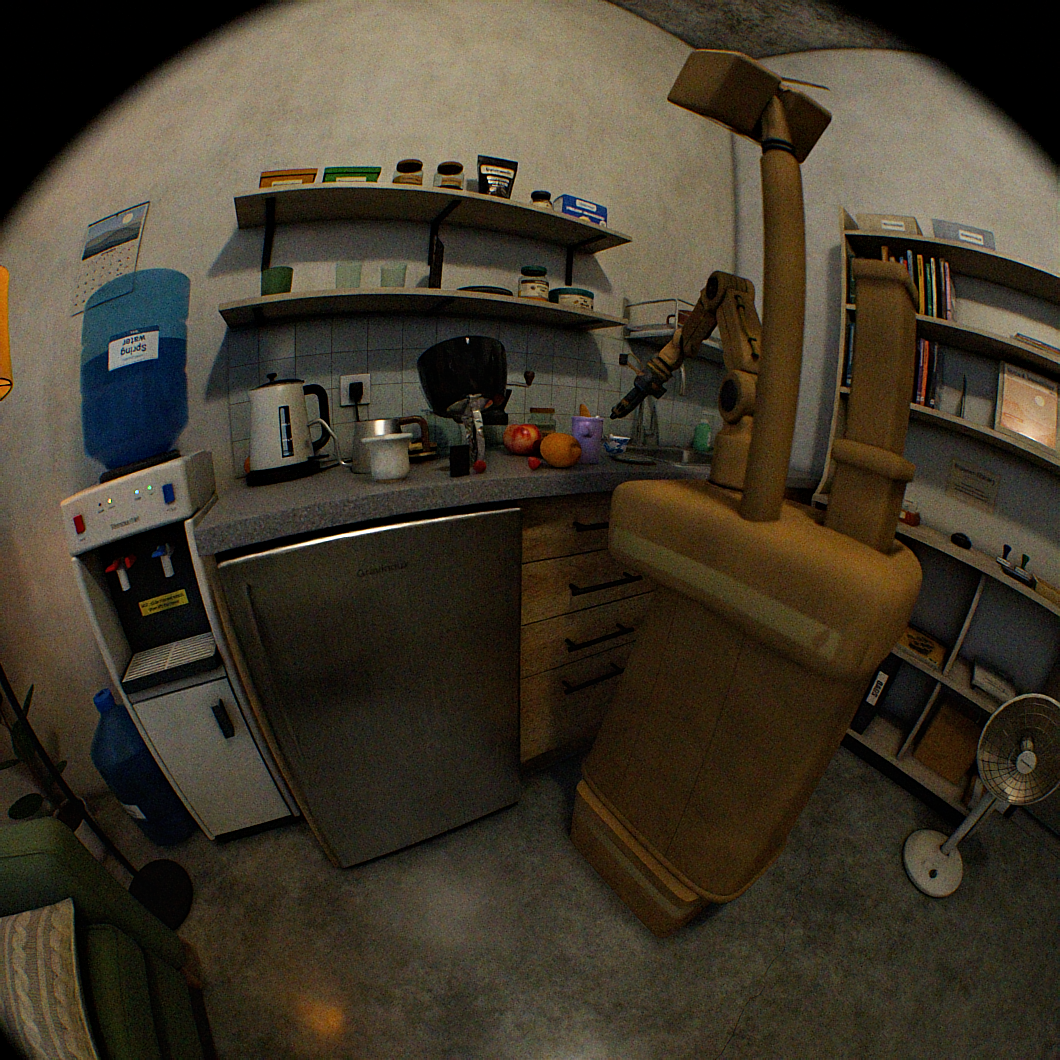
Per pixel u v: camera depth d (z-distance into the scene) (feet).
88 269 0.954
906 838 3.171
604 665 3.757
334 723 2.360
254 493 2.169
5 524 1.375
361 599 2.156
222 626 2.365
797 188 0.808
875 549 1.392
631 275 3.969
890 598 1.151
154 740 2.189
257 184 1.572
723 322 1.827
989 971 1.444
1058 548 2.197
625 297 4.089
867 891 2.752
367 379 3.139
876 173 2.008
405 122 1.827
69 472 1.788
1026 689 2.669
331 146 1.680
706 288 1.855
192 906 2.249
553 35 1.367
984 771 2.212
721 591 1.671
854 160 2.104
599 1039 1.967
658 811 2.574
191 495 1.917
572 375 4.234
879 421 1.222
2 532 1.367
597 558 3.161
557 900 3.000
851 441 1.344
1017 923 1.691
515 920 2.821
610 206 3.346
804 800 2.268
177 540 2.171
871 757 4.182
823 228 3.205
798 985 2.133
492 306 3.057
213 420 2.550
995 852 2.601
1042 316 1.311
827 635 1.292
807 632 1.358
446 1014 2.074
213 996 1.637
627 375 4.598
